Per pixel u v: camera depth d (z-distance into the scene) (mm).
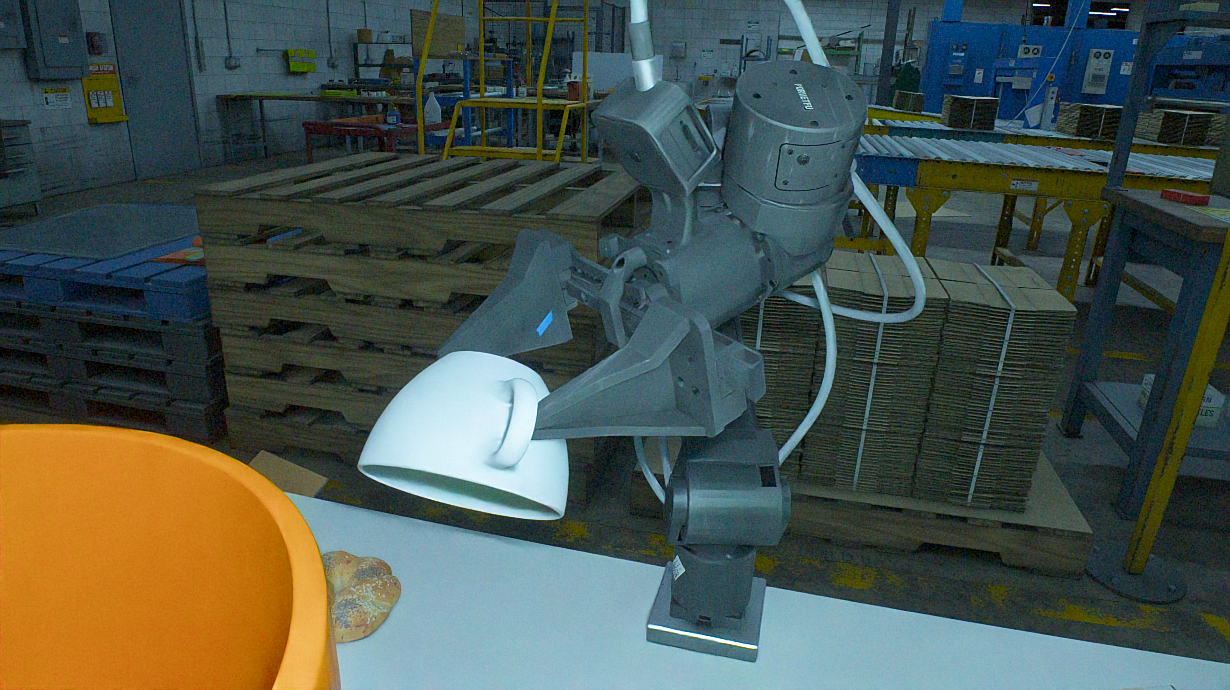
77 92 6708
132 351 2411
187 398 2425
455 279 2028
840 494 2017
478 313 375
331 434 2308
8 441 258
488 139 8535
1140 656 545
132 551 268
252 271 2172
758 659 540
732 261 364
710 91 16694
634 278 378
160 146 7757
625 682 516
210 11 8186
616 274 357
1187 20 2045
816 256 395
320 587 189
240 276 2188
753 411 549
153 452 255
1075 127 5513
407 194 2121
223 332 2277
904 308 1836
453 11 14059
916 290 488
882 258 2199
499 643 548
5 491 261
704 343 296
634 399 326
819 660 540
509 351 390
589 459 2134
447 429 302
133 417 2566
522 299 386
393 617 569
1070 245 3512
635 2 307
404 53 12485
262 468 1457
